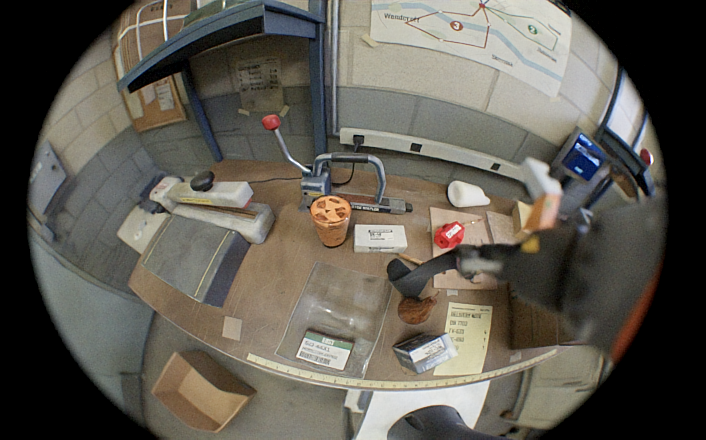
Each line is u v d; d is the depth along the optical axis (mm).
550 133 364
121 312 523
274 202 590
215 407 454
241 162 745
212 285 325
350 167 723
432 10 197
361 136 551
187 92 431
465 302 385
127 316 566
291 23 193
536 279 81
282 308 375
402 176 712
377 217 563
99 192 462
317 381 262
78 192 289
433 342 244
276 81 452
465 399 264
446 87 392
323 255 474
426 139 538
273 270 438
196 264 342
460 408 240
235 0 93
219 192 358
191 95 445
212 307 351
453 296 399
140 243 598
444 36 259
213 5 80
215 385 481
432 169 653
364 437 197
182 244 372
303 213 564
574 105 228
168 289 355
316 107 487
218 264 350
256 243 463
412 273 351
